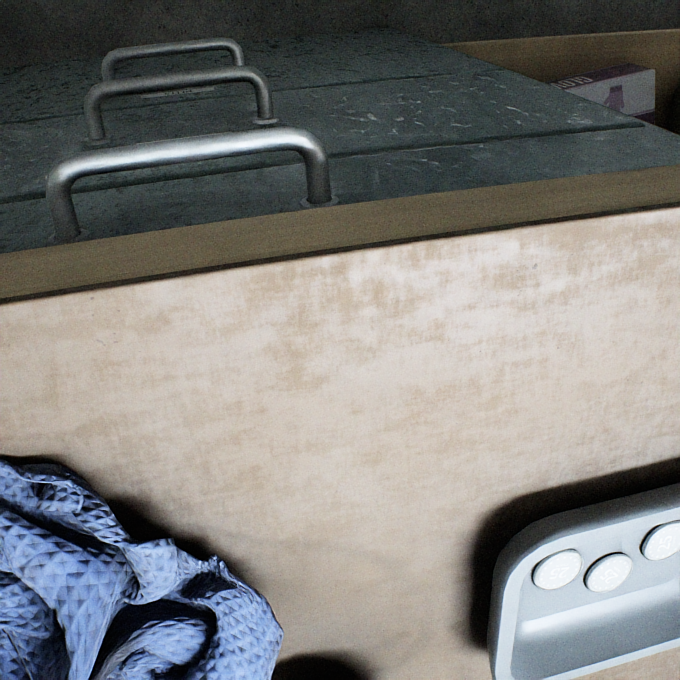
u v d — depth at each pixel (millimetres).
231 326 223
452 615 319
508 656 303
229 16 976
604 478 299
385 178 348
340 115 471
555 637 331
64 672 222
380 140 410
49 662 238
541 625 332
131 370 222
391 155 383
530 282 241
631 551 324
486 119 443
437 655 331
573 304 250
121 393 225
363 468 263
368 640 313
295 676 314
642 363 272
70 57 952
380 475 267
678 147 375
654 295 257
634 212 239
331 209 253
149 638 247
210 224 247
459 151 383
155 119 495
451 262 230
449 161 368
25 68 776
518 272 238
